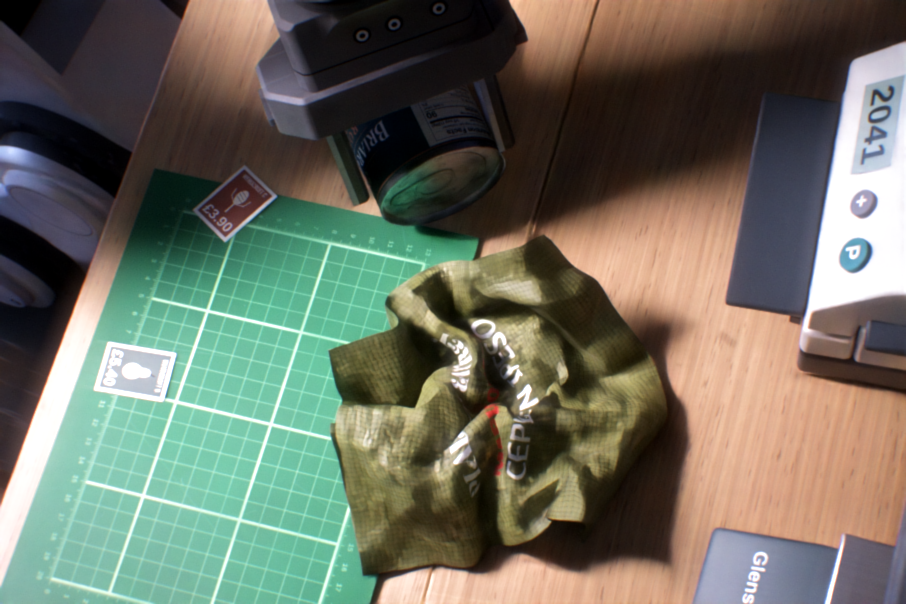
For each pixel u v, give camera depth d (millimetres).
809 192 882
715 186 951
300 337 939
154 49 1302
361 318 940
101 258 970
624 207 952
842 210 839
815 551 843
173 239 966
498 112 899
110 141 1290
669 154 961
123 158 1295
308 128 858
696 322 926
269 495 910
